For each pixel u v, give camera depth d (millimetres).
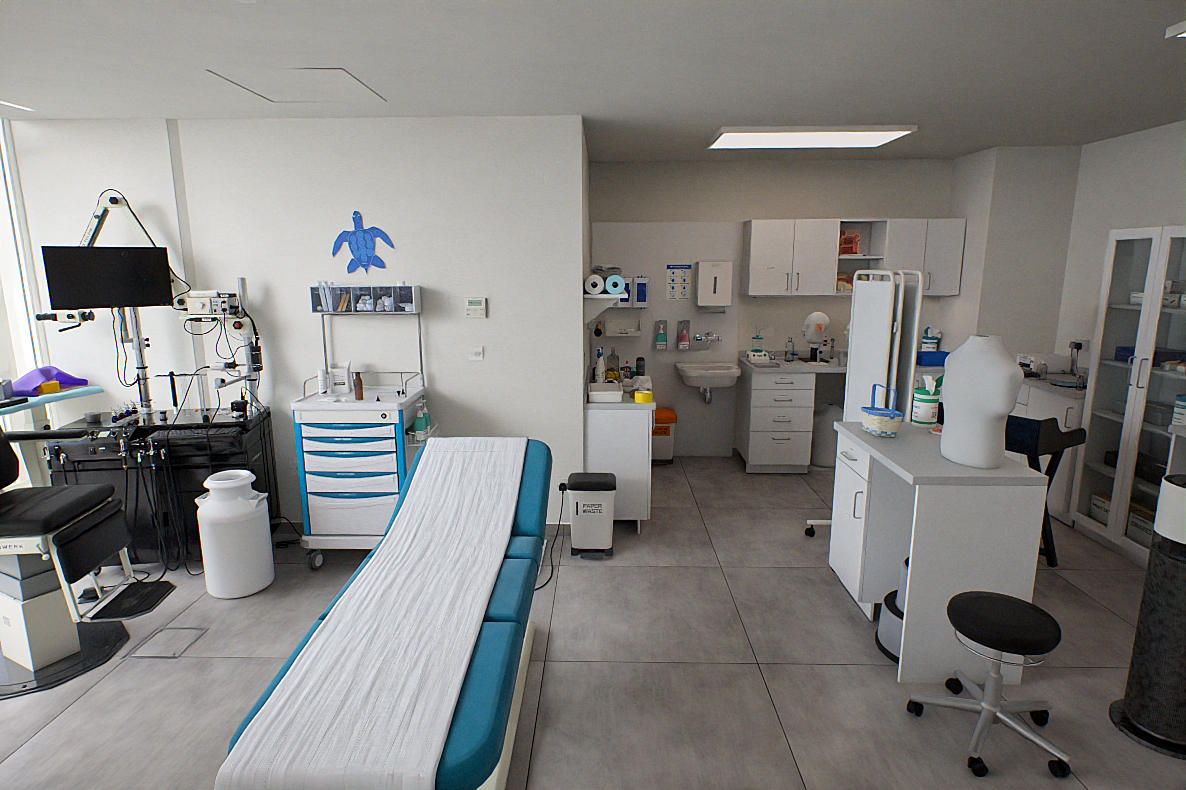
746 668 2848
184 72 2878
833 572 3722
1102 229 4603
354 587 2262
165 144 3809
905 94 3311
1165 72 2941
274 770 1496
